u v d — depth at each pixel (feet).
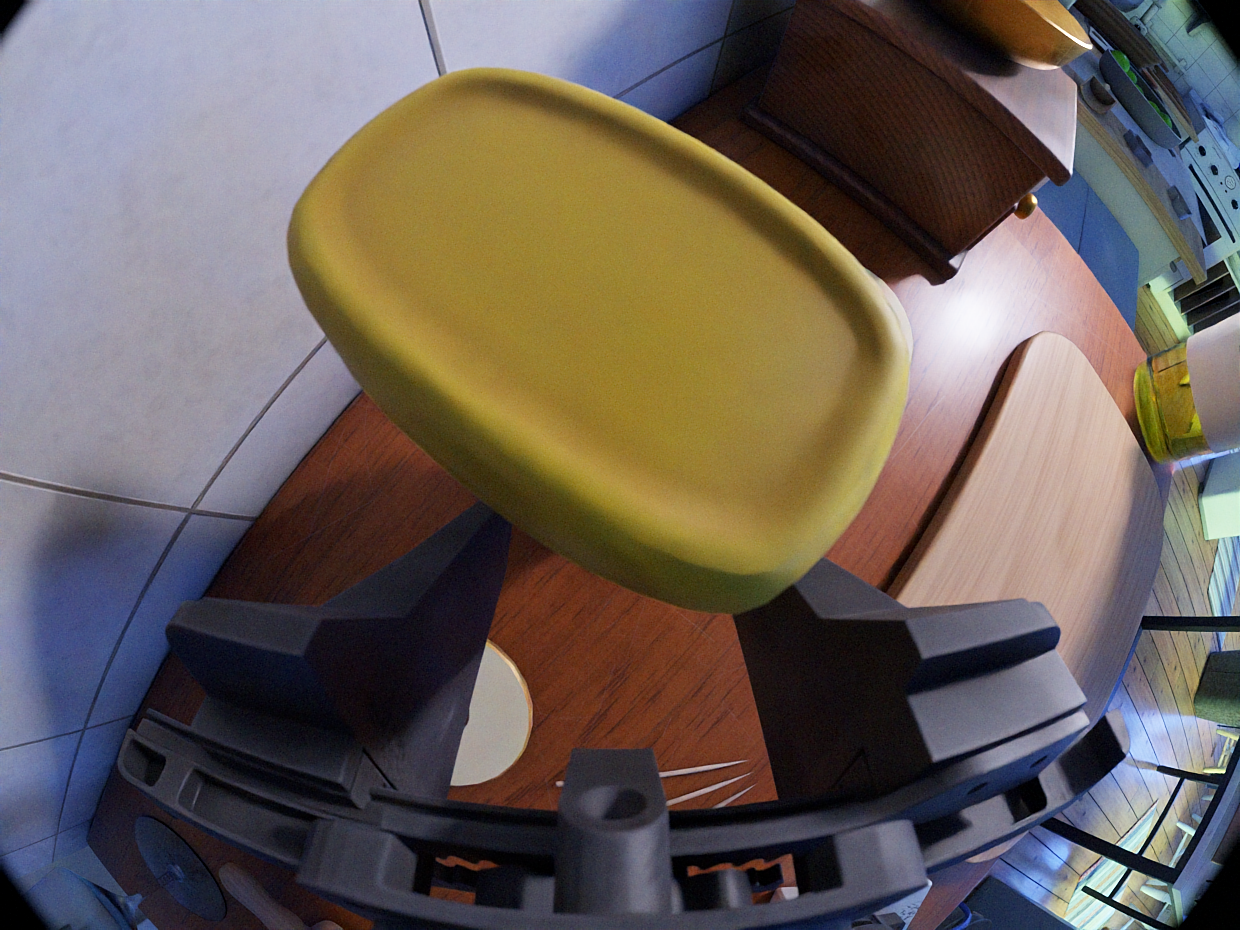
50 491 0.231
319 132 0.290
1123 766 3.005
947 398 0.644
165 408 0.332
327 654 0.167
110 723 0.432
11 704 0.203
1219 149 1.594
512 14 0.329
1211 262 2.744
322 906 0.461
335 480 0.588
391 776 0.204
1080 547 0.566
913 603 0.544
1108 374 0.682
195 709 0.512
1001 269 0.700
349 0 0.210
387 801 0.178
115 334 0.239
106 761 0.443
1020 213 0.608
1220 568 3.524
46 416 0.203
